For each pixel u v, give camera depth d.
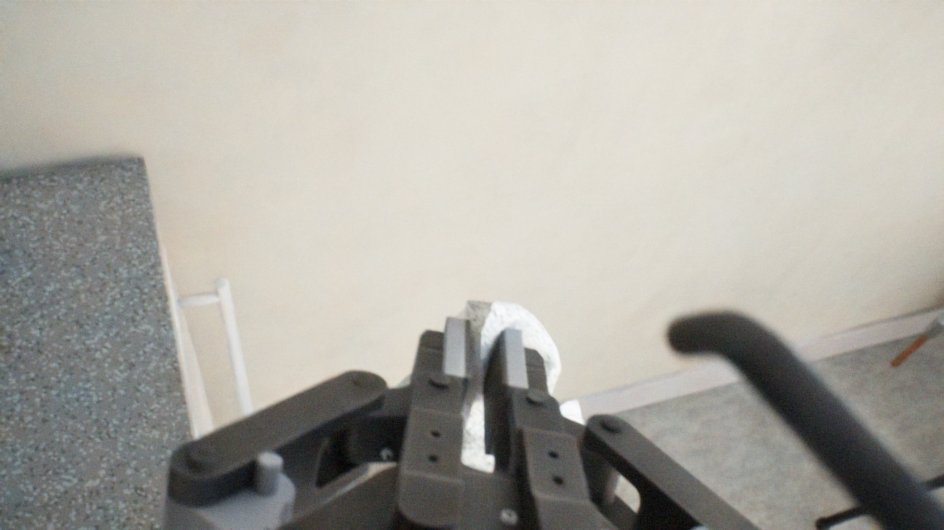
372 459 0.218
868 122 1.063
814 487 1.612
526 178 0.938
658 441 1.626
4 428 0.588
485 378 0.269
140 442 0.593
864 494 0.072
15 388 0.604
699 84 0.894
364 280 1.008
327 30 0.686
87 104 0.673
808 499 1.598
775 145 1.040
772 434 1.661
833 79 0.962
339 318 1.062
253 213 0.845
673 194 1.062
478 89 0.797
